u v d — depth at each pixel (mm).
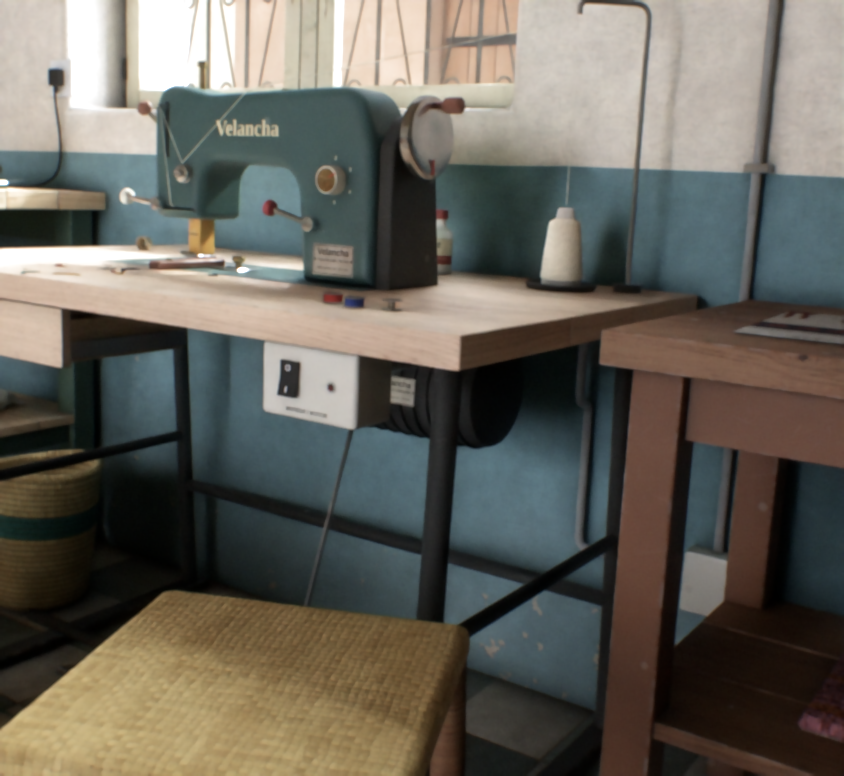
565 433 1811
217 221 2216
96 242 2442
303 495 2176
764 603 1580
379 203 1462
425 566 1206
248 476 2259
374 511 2074
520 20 1765
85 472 2116
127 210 2369
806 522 1597
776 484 1540
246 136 1576
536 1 1742
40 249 1913
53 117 2476
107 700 886
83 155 2431
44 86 2480
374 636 1037
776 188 1561
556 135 1751
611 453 1645
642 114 1564
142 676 931
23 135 2547
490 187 1835
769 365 1051
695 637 1459
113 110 2367
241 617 1066
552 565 1860
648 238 1683
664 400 1150
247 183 2155
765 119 1539
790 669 1372
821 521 1584
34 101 2508
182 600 1102
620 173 1696
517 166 1800
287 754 816
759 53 1551
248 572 2297
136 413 2441
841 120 1498
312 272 1539
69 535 2121
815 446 1082
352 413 1150
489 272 1858
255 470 2245
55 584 2135
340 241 1500
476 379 1520
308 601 1669
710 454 1669
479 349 1086
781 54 1533
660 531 1172
